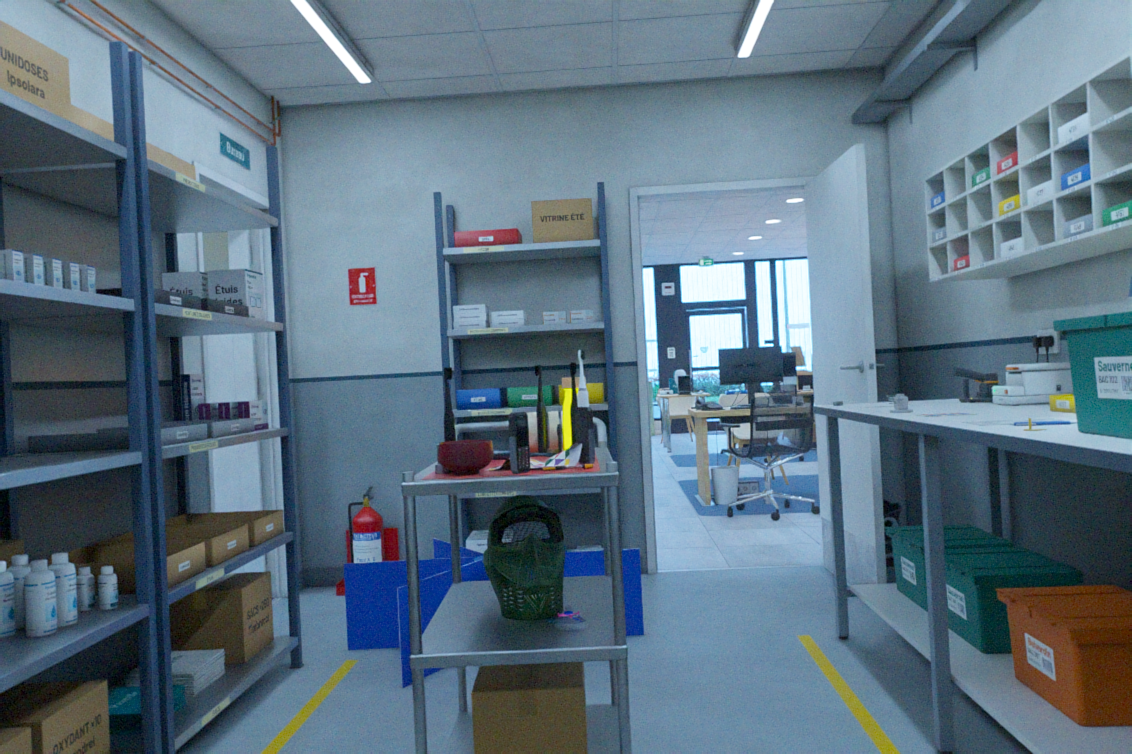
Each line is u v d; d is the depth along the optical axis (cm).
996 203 297.7
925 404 336.9
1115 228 227.8
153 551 258.1
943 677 255.0
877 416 282.8
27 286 205.0
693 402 1408.2
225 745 288.3
